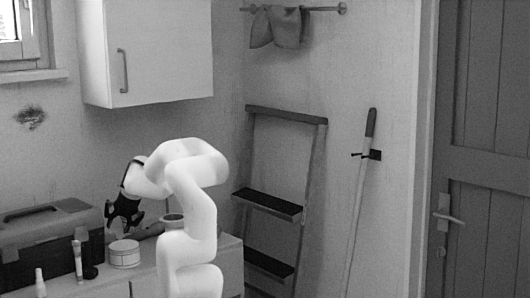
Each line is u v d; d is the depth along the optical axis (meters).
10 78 1.929
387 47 1.973
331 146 2.242
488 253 1.912
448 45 1.887
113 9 1.908
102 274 1.893
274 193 2.541
